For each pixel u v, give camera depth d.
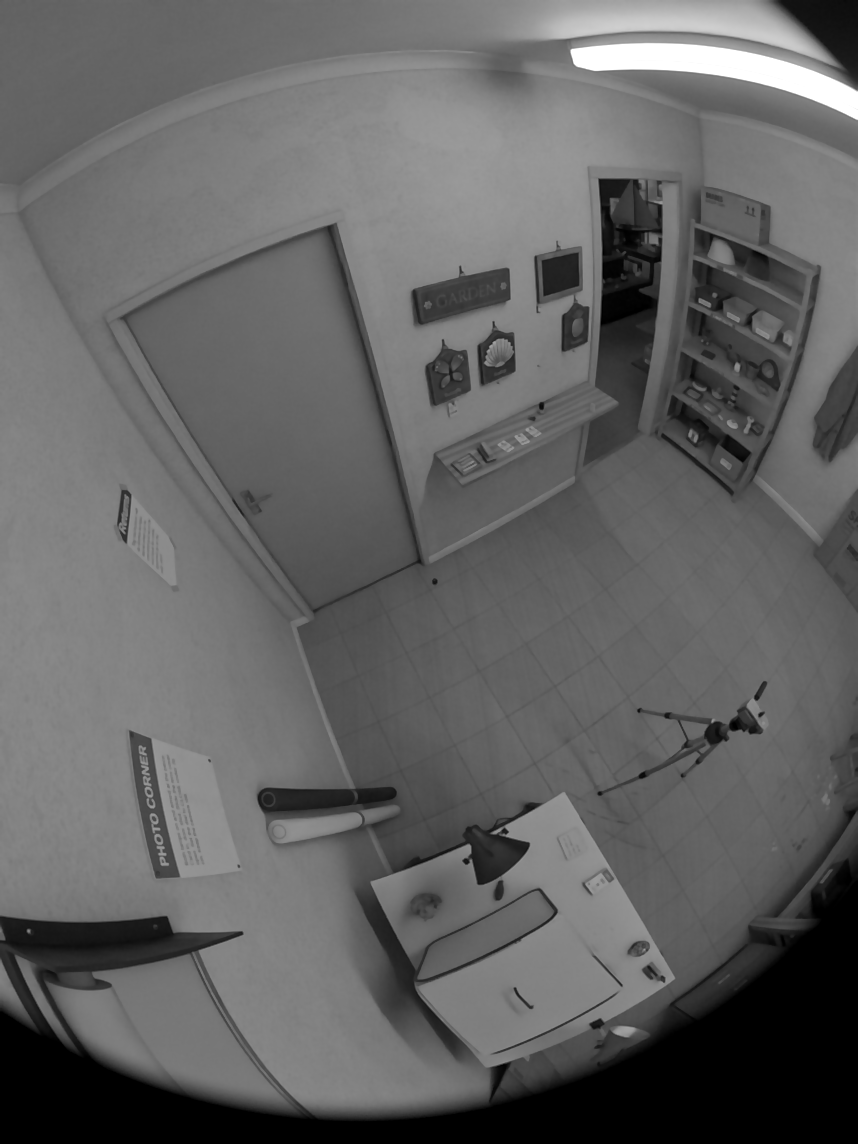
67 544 0.673
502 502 2.460
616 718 1.530
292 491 1.857
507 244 1.400
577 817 0.828
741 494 2.087
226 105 0.784
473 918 0.666
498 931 0.511
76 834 0.297
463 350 1.642
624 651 1.762
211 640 1.174
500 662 1.967
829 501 1.366
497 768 1.564
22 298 0.722
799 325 1.089
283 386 1.524
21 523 0.548
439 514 2.285
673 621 1.754
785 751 0.872
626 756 1.368
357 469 1.920
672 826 0.982
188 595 1.177
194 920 0.335
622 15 0.276
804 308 1.005
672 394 2.364
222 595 1.488
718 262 1.494
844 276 0.730
